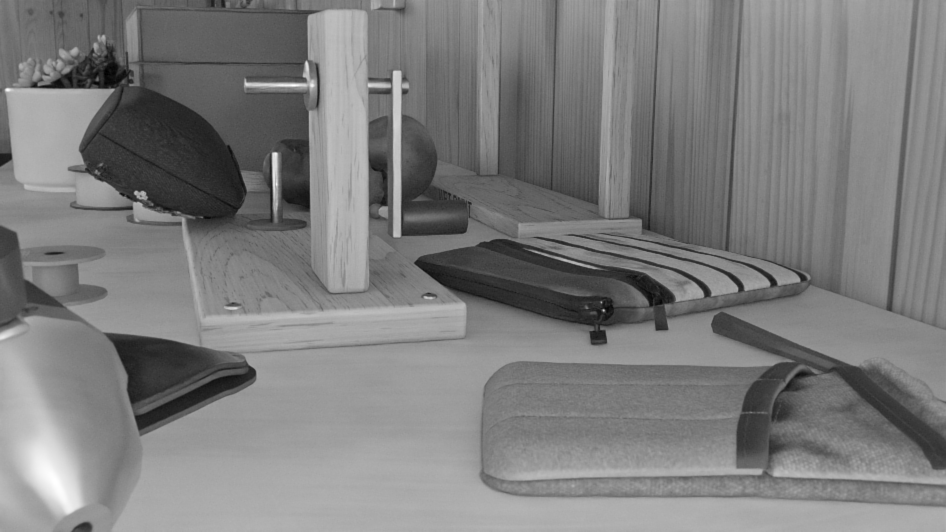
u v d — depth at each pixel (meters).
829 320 0.529
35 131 0.990
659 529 0.285
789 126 0.641
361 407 0.385
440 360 0.448
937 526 0.289
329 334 0.462
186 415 0.373
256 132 1.143
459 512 0.295
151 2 4.575
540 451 0.305
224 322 0.448
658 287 0.524
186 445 0.344
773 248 0.663
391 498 0.304
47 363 0.249
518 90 1.117
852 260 0.588
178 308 0.537
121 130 0.642
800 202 0.633
